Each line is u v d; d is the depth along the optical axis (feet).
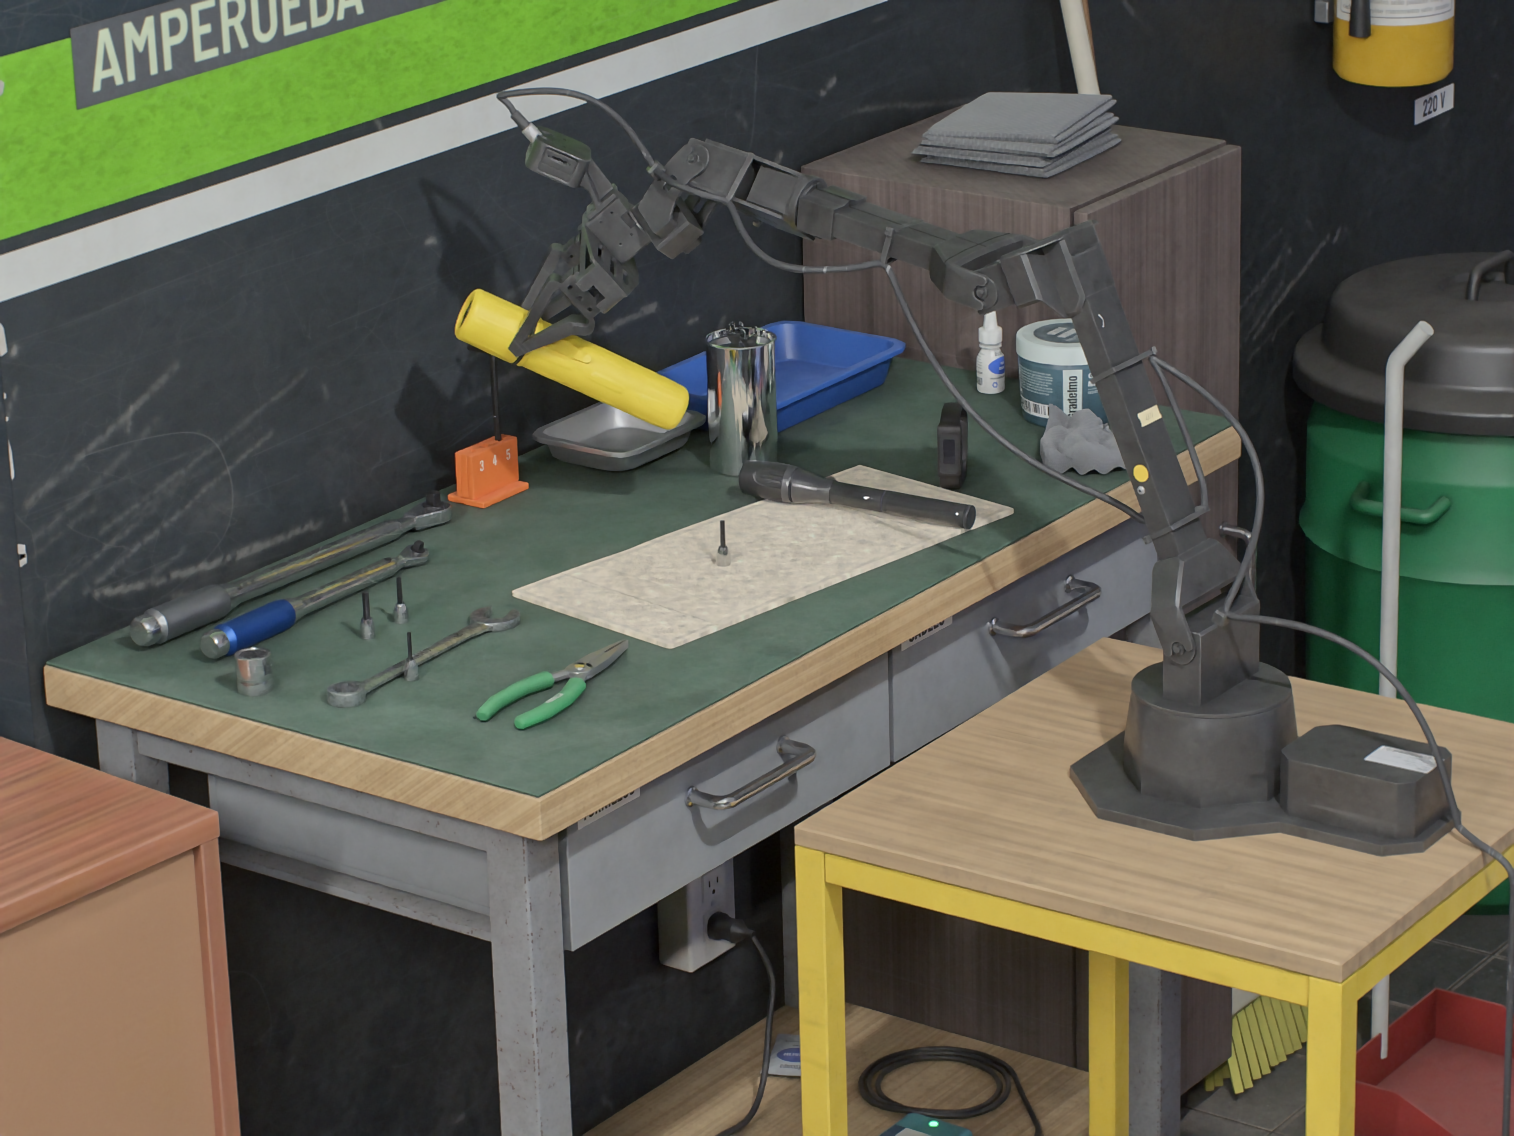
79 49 10.382
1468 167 16.898
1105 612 12.026
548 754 9.960
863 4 13.165
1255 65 15.306
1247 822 10.338
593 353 11.223
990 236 10.664
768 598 10.884
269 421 11.204
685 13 12.409
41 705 10.676
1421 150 16.527
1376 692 15.482
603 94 12.152
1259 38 15.296
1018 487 11.700
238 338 11.047
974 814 10.505
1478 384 14.958
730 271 12.824
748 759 10.650
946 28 13.578
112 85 10.498
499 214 11.854
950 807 10.551
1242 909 9.931
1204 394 10.461
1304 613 16.388
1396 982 15.157
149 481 10.861
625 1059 13.092
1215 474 13.365
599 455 11.843
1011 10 13.881
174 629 10.695
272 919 11.571
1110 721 11.059
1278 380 15.875
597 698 10.289
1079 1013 13.317
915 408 12.400
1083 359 12.083
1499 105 17.033
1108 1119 12.019
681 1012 13.303
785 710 10.750
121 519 10.800
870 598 10.898
